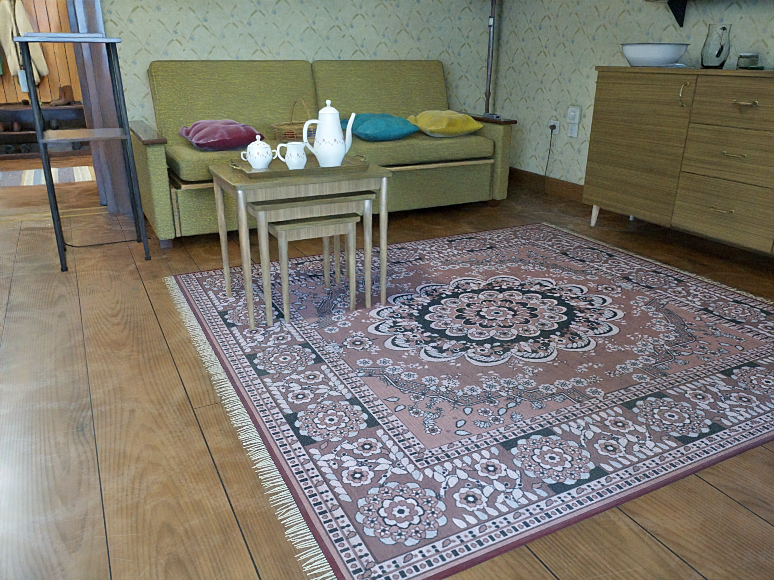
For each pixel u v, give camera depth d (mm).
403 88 3874
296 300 2430
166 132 3277
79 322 2237
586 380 1848
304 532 1266
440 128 3543
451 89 4523
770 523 1298
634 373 1890
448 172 3634
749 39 2935
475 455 1501
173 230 3003
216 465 1470
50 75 5705
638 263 2878
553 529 1271
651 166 3015
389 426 1616
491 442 1552
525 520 1294
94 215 3687
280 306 2372
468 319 2265
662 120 2918
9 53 5460
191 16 3591
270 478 1423
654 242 3220
